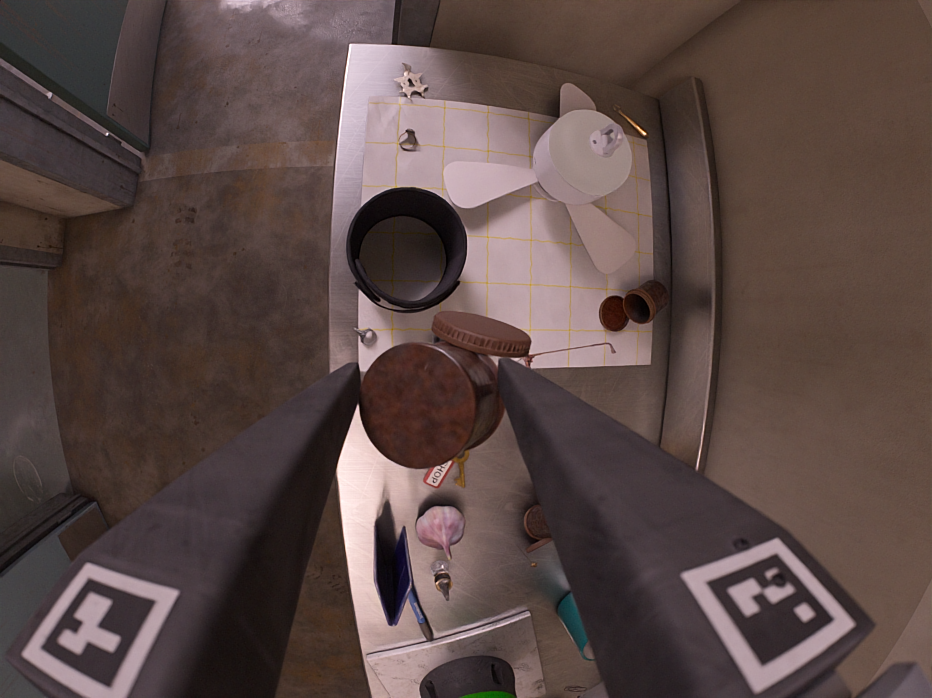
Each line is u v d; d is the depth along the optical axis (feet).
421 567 1.422
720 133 1.197
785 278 1.003
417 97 1.245
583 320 1.458
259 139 3.668
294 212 3.861
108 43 2.053
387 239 1.277
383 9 3.753
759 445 1.108
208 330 3.769
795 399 0.967
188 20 3.159
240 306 3.831
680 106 1.321
